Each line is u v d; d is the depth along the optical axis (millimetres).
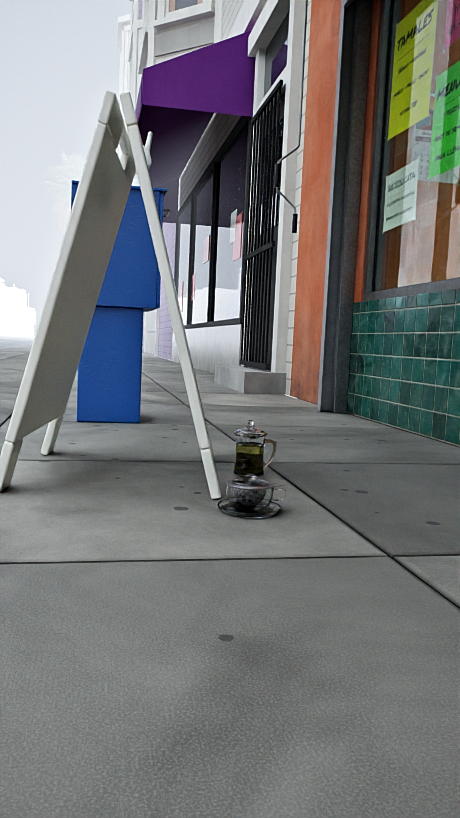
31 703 667
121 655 777
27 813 514
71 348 1879
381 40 3502
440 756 610
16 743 601
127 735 621
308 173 4631
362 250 3659
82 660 761
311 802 541
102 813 518
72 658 764
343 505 1569
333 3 4213
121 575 1039
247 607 936
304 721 657
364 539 1301
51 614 882
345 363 3794
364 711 680
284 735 632
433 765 597
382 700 703
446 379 2757
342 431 2967
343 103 3674
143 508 1458
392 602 978
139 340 2897
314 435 2790
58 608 903
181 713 662
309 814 527
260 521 1394
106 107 1455
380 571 1113
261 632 856
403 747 622
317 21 4517
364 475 1955
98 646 797
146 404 3798
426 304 2939
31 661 753
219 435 2661
